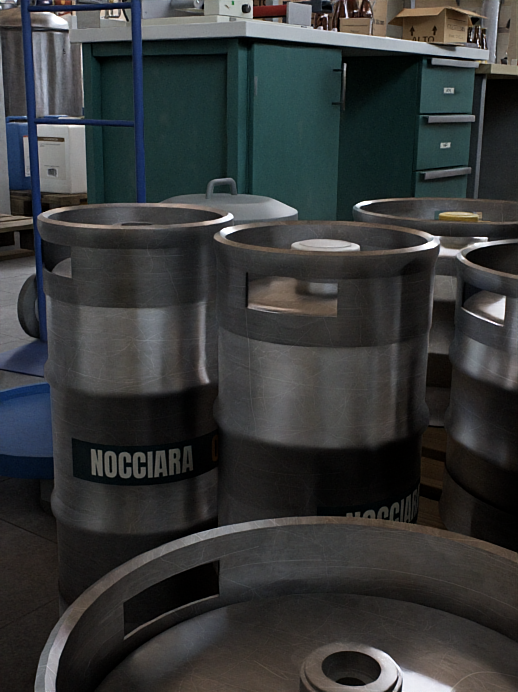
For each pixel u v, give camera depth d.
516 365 1.069
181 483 1.098
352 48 2.950
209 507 1.139
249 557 0.761
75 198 5.279
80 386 1.058
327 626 0.700
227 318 0.925
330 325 0.865
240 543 0.747
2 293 3.340
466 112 3.655
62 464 1.120
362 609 0.731
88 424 1.072
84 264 1.019
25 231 4.138
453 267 1.534
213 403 1.007
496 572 0.716
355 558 0.773
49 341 1.101
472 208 1.868
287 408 0.896
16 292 3.360
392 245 1.030
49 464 1.512
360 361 0.880
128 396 1.045
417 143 3.373
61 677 0.584
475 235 1.514
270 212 1.908
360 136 3.507
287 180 2.749
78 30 2.810
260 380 0.904
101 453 1.075
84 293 1.028
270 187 2.686
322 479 0.908
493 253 1.299
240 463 0.947
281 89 2.650
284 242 1.058
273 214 1.905
